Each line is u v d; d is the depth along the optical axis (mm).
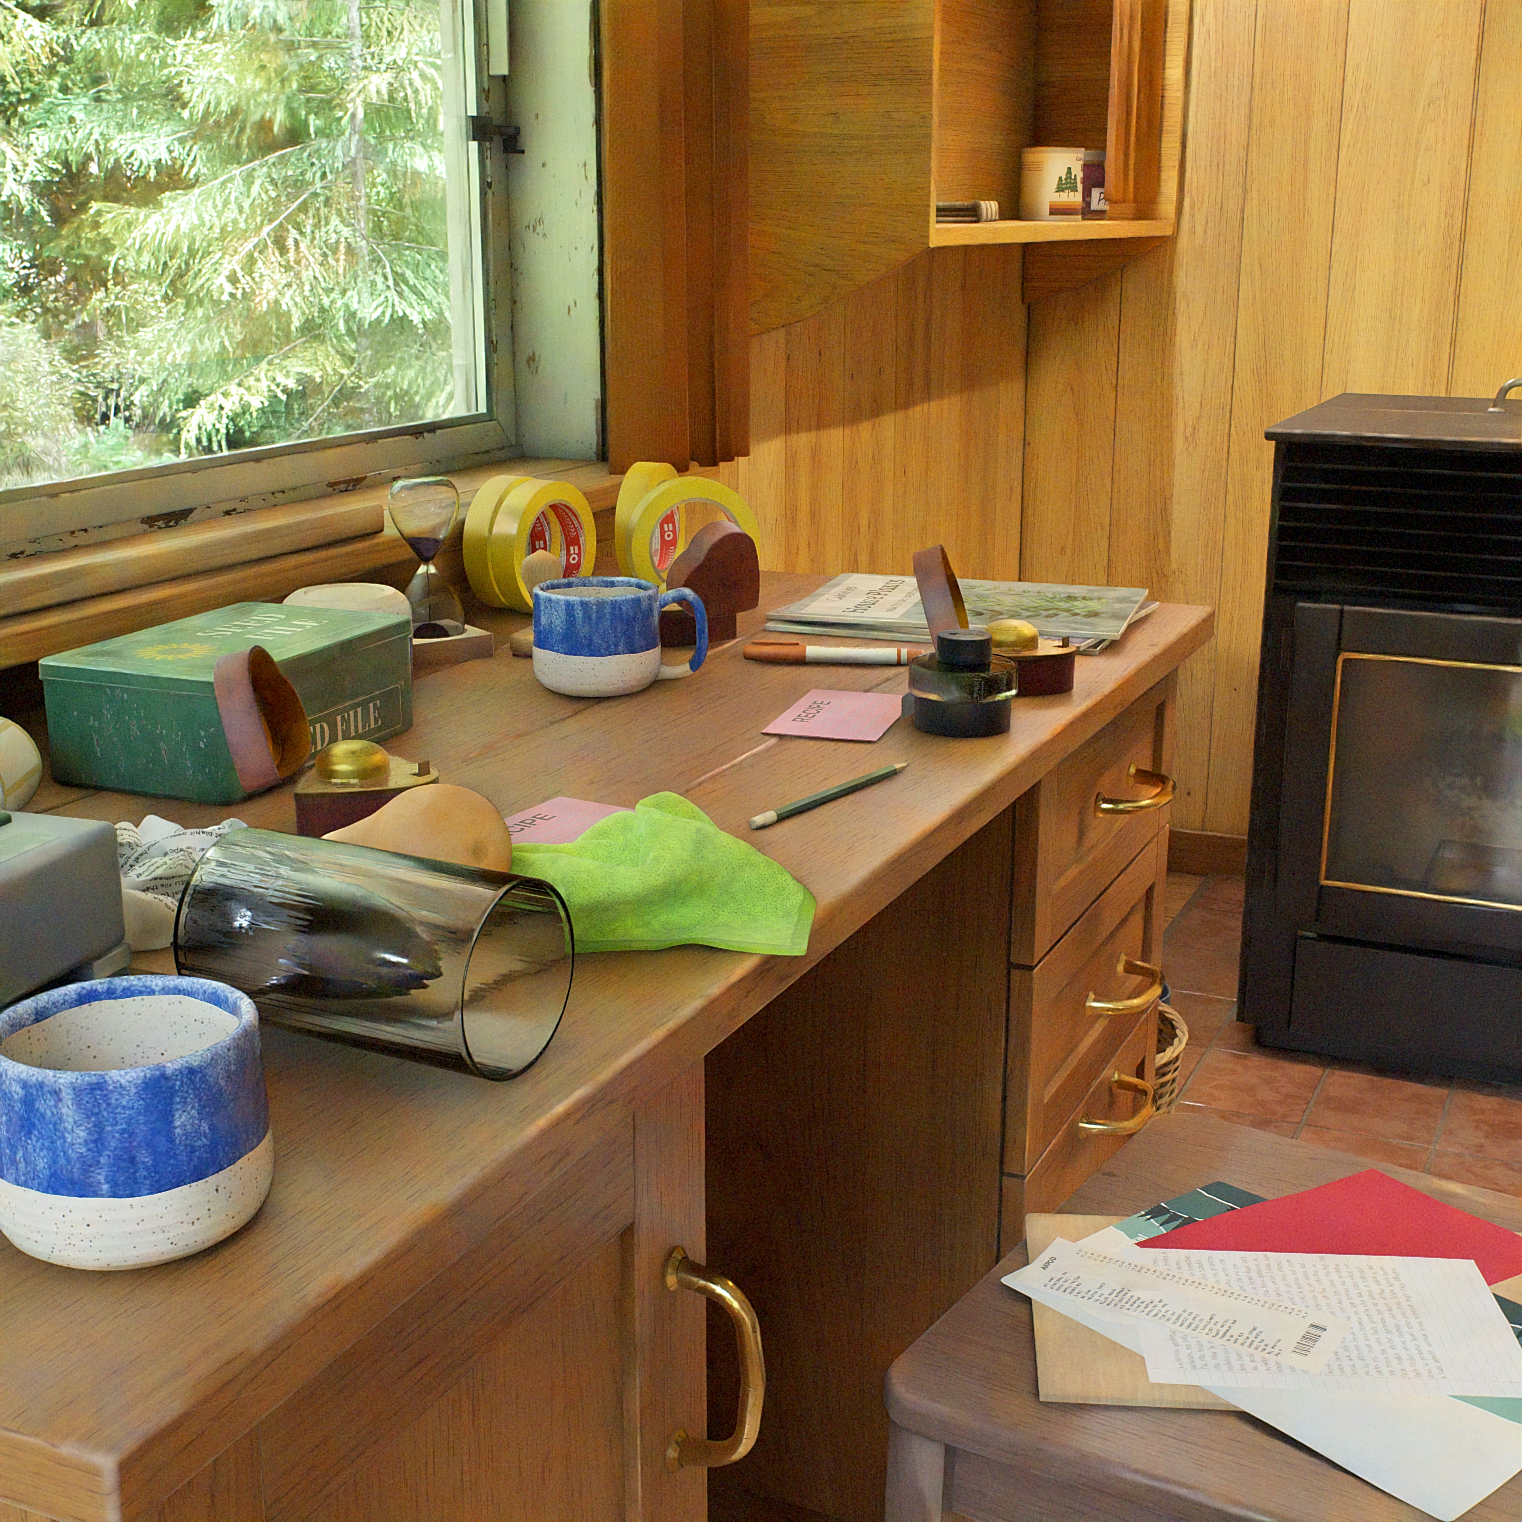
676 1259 931
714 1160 1593
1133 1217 1276
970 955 1457
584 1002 874
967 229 2277
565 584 1460
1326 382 3118
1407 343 3056
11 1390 587
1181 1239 1248
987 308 3097
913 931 1471
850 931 1029
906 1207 1530
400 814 924
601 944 935
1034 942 1436
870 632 1611
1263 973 2636
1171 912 3208
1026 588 1742
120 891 844
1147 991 1605
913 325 2821
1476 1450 1040
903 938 1476
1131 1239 1249
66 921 812
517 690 1436
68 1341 612
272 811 1148
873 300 2678
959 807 1168
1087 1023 1633
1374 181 3020
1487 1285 1194
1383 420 2514
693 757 1263
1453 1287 1192
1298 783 2520
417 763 1135
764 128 2215
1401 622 2420
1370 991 2566
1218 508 3234
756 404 2385
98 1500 560
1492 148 2942
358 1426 712
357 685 1259
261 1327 620
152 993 704
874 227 2190
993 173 3018
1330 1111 2477
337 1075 800
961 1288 1528
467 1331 774
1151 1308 1167
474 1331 778
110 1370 597
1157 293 3192
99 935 833
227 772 1150
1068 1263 1219
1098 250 3171
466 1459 800
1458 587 2424
